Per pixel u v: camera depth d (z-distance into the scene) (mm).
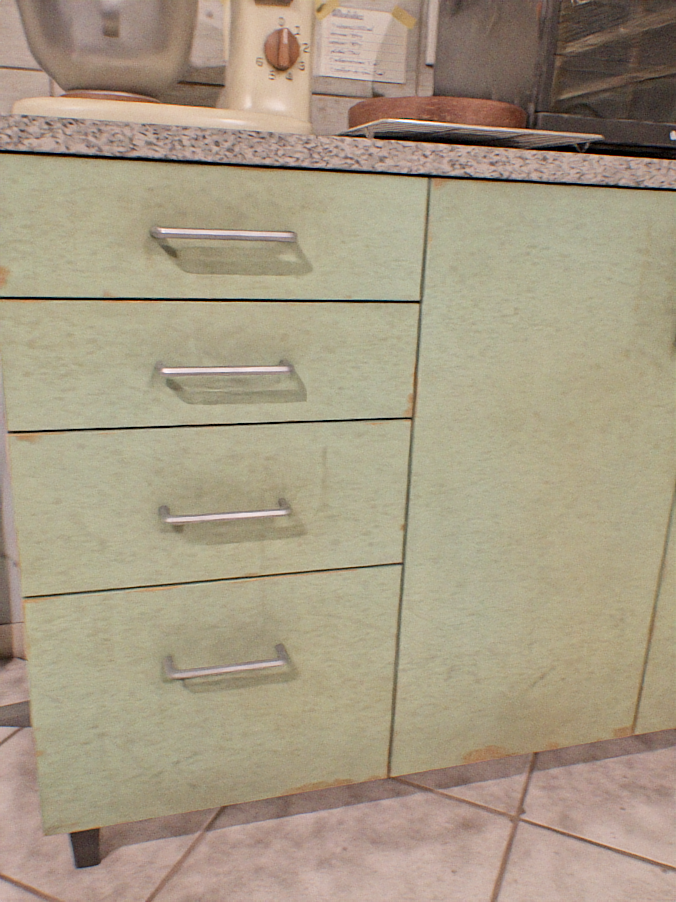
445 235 824
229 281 775
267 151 741
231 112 877
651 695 1111
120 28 827
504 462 927
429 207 811
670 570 1051
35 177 700
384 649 958
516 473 936
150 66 867
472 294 852
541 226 852
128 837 1037
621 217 876
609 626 1050
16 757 1178
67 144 692
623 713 1106
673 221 896
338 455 864
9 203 700
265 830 1058
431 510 918
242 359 802
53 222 715
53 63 859
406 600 946
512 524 957
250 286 782
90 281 739
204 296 772
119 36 827
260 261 778
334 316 816
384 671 967
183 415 802
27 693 1333
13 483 774
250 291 784
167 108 855
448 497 920
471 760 1051
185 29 882
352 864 1009
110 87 874
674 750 1255
